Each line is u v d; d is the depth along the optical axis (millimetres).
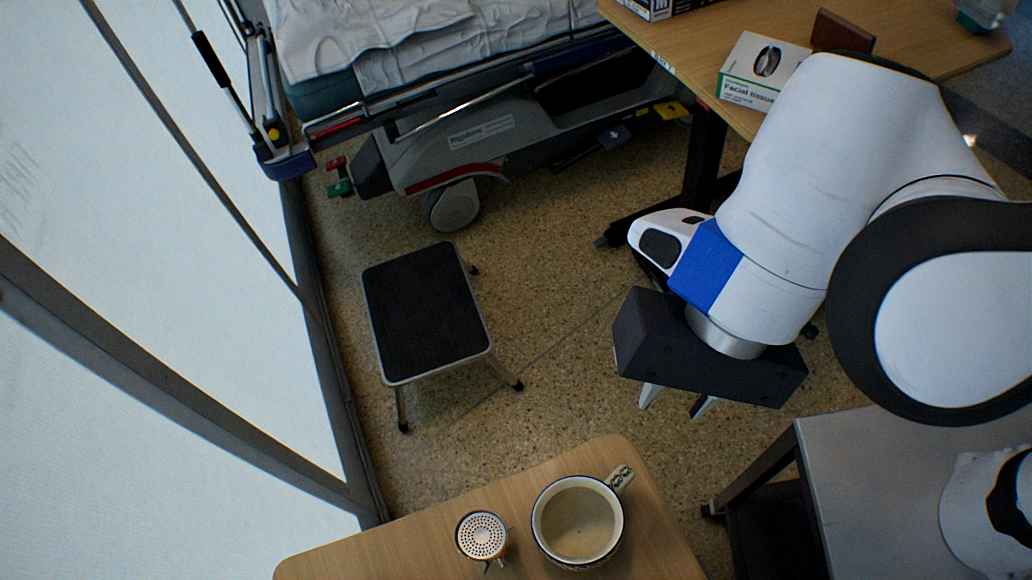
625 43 1336
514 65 1332
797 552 848
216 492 602
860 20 885
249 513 656
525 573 528
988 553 478
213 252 937
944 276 162
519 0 1232
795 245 278
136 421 506
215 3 1686
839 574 543
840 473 612
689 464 1276
